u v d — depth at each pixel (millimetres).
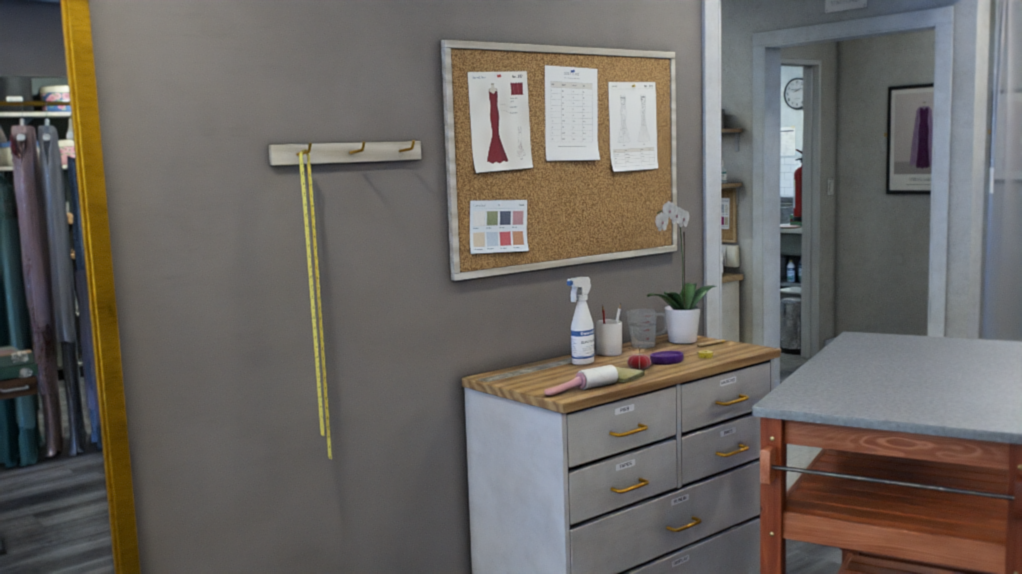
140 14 2182
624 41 3139
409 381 2726
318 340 2535
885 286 6660
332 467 2594
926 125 6301
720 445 2939
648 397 2717
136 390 2249
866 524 2135
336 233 2541
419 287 2720
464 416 2859
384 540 2719
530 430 2617
